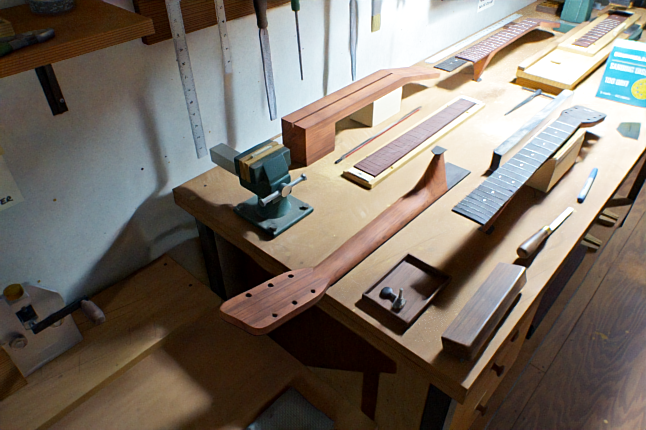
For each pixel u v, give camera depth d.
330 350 1.084
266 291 0.734
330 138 1.100
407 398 0.955
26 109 0.750
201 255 1.190
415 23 1.468
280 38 1.083
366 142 1.146
